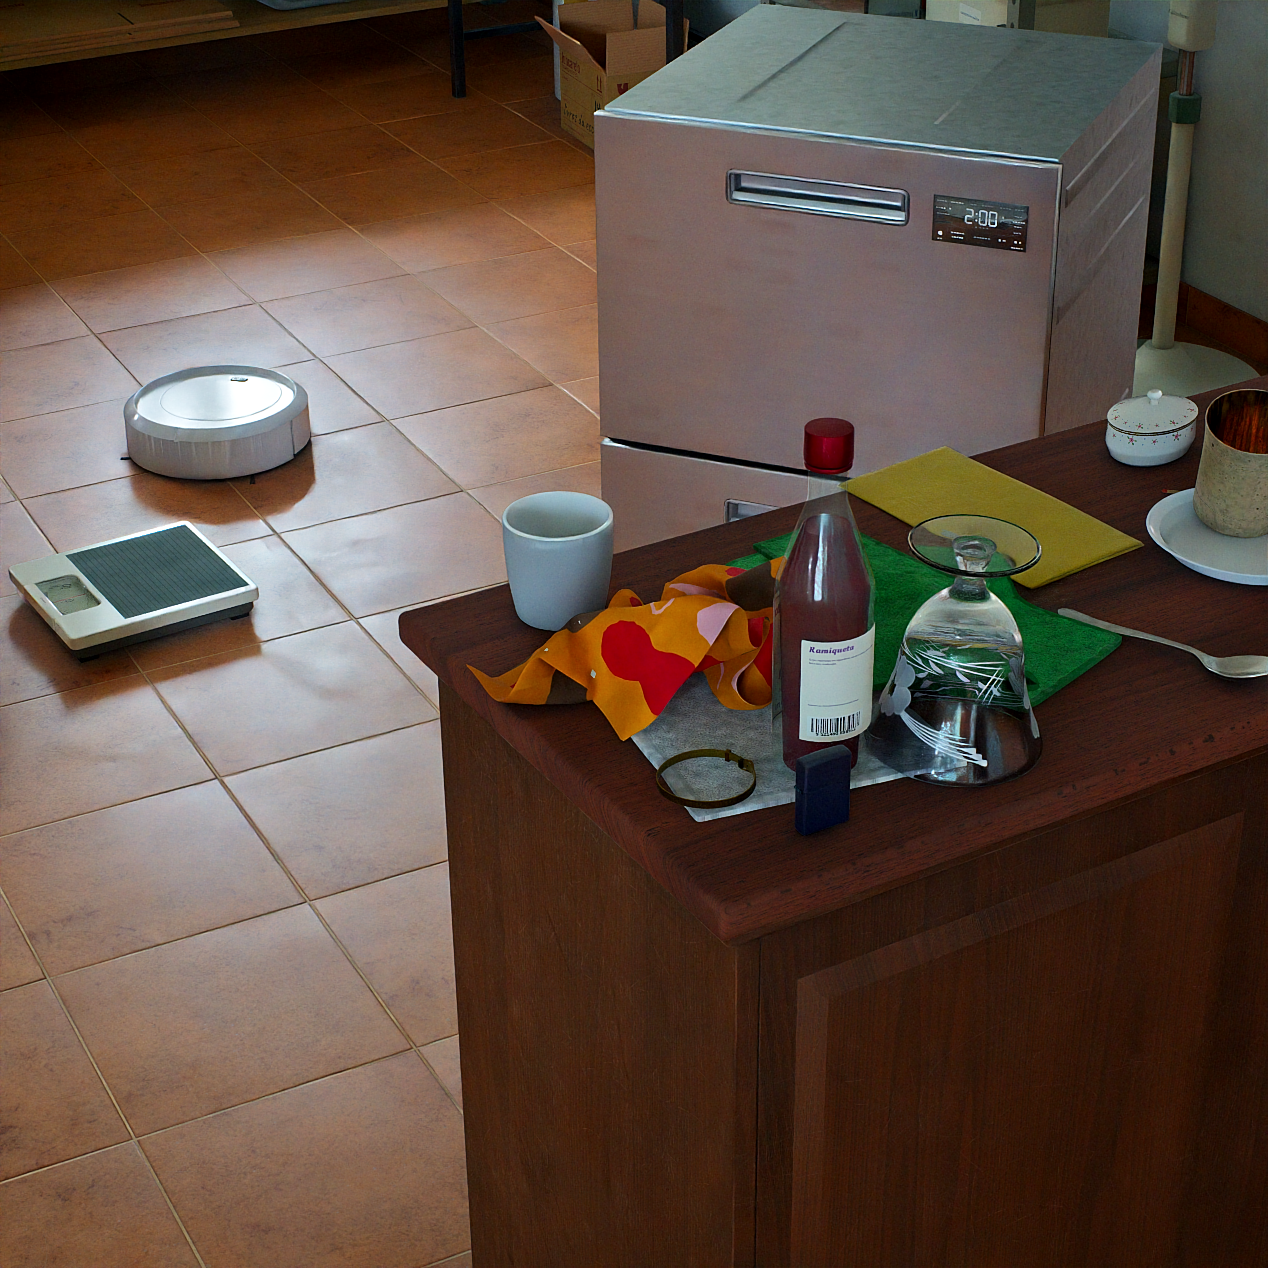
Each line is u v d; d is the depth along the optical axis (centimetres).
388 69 637.0
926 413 311.3
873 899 166.9
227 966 296.5
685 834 165.7
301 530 400.5
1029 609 191.9
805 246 307.6
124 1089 276.4
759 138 303.5
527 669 176.1
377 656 363.3
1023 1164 187.2
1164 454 215.0
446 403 445.3
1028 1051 181.7
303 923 304.2
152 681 357.6
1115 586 196.3
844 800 165.6
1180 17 412.6
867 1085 173.9
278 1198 260.3
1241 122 447.2
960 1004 175.5
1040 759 173.5
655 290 318.9
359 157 572.5
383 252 515.9
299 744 341.7
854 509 209.2
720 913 158.4
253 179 559.4
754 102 314.2
